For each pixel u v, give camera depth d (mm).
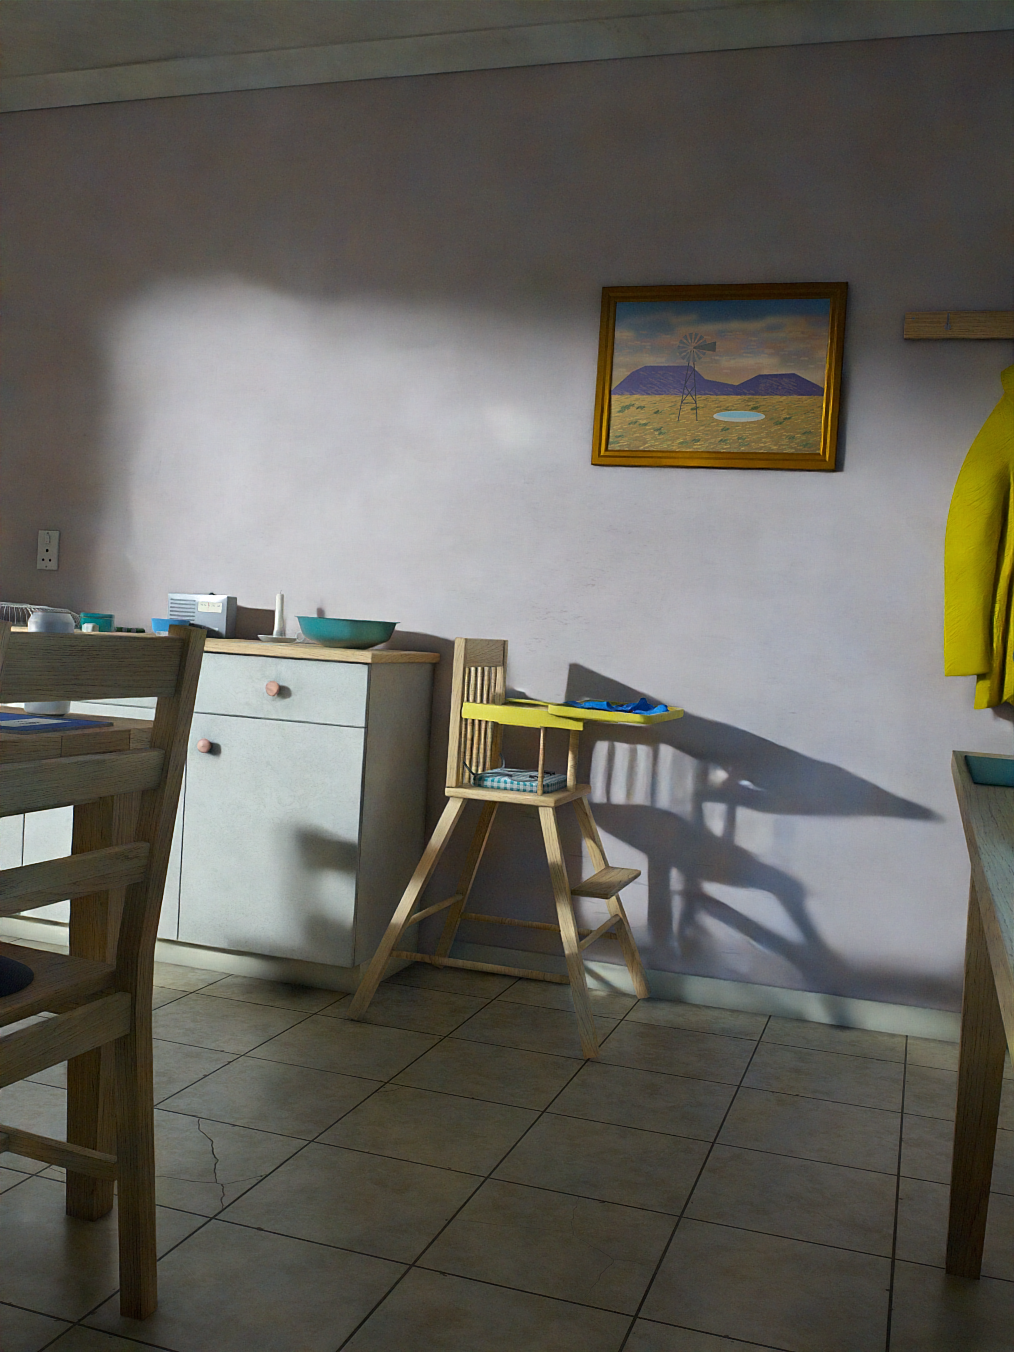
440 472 3454
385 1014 2999
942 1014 3058
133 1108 1625
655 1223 2003
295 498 3593
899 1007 3091
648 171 3260
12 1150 1714
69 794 1441
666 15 3172
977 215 3013
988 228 3006
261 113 3607
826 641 3142
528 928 3398
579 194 3319
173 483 3718
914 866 3085
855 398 3110
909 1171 2265
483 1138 2300
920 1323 1743
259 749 3154
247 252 3629
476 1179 2125
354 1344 1609
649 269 3264
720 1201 2097
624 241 3284
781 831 3185
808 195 3136
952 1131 2470
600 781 3329
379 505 3513
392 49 3439
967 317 3007
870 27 3073
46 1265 1750
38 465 3866
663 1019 3099
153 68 3662
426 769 3463
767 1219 2040
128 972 1624
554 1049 2823
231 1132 2252
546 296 3352
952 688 3051
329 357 3553
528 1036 2903
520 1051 2795
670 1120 2443
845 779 3133
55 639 1366
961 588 2925
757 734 3199
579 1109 2472
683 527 3249
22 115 3866
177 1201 1972
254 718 3158
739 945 3222
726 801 3227
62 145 3821
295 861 3128
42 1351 1545
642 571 3284
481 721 3430
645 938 3299
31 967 1628
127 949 1624
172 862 3239
